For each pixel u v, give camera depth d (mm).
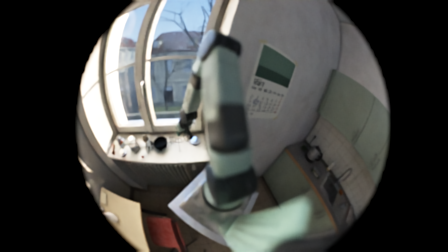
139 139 555
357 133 299
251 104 483
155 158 499
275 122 656
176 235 213
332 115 630
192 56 465
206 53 166
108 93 222
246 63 342
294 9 142
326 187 625
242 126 184
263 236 58
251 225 111
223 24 313
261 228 80
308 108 741
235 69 185
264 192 1299
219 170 157
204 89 189
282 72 416
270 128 678
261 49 313
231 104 169
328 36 246
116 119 383
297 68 424
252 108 502
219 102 157
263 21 219
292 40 298
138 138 557
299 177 808
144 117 531
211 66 163
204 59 183
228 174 169
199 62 218
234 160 163
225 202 151
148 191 768
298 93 559
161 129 674
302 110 713
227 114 161
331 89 594
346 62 349
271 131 709
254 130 623
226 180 171
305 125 947
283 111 614
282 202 948
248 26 232
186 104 345
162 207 687
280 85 466
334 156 713
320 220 283
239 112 182
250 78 392
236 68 187
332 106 619
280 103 553
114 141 367
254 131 630
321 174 703
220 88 157
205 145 749
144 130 600
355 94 296
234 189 163
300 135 1067
